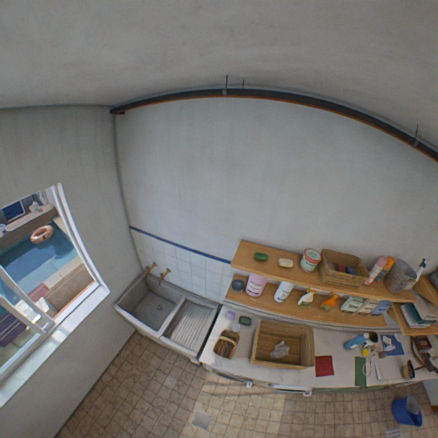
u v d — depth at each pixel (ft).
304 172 2.256
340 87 1.141
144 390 3.234
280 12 0.396
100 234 3.508
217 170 2.762
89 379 2.569
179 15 0.471
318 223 2.541
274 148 2.255
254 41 0.775
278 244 3.033
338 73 0.884
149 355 4.604
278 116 1.995
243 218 3.039
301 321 3.891
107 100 2.194
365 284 2.132
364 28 0.269
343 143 1.808
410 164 1.376
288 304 3.003
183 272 4.586
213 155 2.651
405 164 1.429
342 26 0.334
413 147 1.119
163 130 2.712
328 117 1.722
